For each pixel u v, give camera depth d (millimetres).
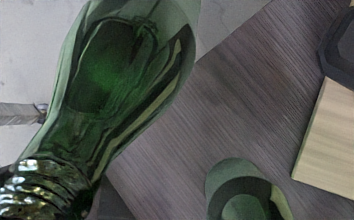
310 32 469
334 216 469
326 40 444
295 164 468
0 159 1189
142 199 492
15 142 1184
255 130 477
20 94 1181
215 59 481
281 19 473
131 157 493
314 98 470
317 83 469
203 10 1122
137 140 492
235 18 1114
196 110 484
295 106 472
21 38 1178
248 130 478
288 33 472
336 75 443
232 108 480
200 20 1124
